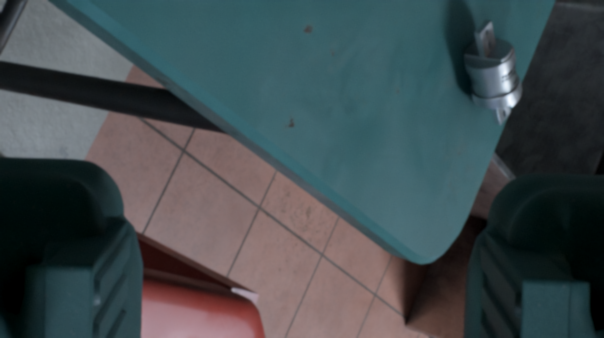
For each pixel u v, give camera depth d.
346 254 1.850
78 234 0.143
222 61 0.472
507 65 0.612
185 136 1.487
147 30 0.435
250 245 1.644
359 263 1.886
